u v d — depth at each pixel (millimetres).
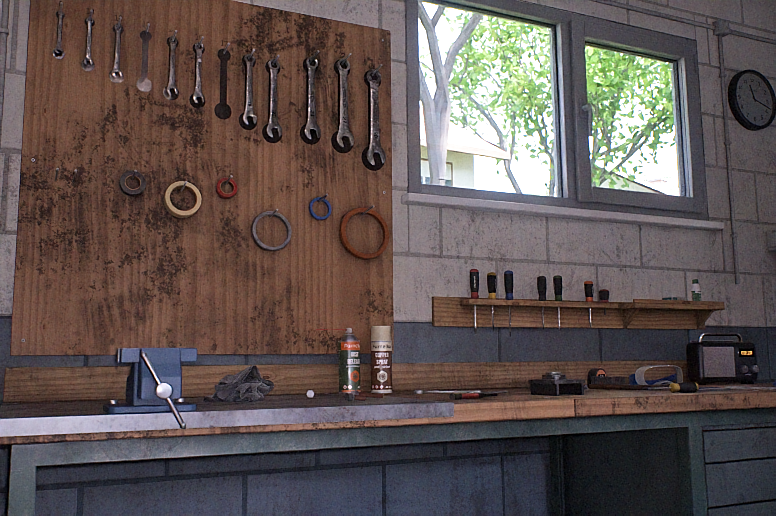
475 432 1829
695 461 2109
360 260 2465
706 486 2130
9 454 1995
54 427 1409
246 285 2296
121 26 2225
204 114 2309
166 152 2246
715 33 3322
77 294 2093
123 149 2195
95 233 2133
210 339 2230
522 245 2769
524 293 2745
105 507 2076
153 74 2259
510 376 2643
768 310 3265
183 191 2252
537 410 1863
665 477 2245
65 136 2133
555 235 2838
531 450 2674
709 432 2158
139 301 2160
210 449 1563
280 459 2295
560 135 2942
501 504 2595
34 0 2144
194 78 2310
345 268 2439
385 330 2357
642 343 2947
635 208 3019
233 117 2346
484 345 2647
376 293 2474
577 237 2880
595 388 2476
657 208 3045
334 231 2440
